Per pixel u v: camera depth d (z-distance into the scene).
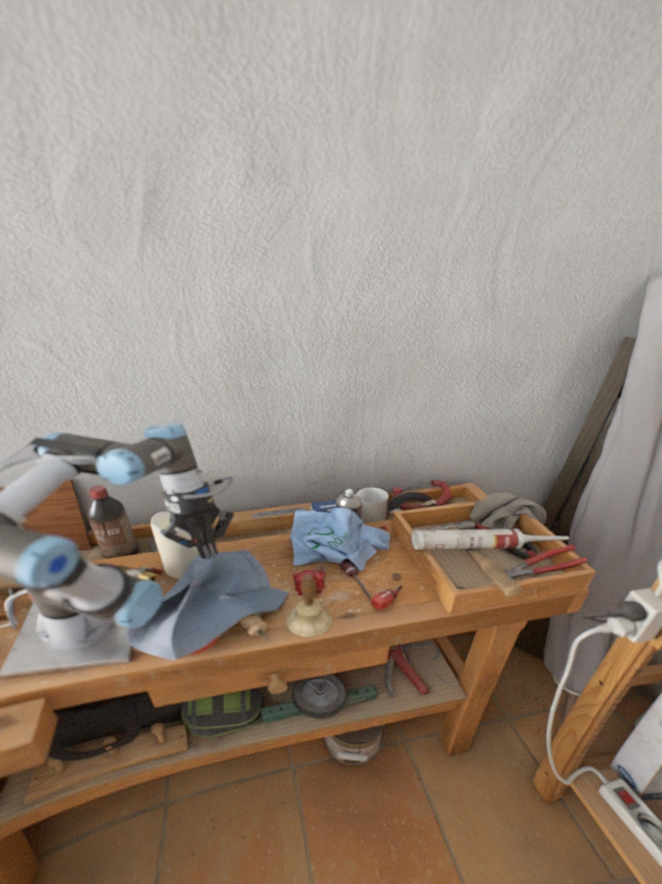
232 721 1.125
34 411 1.036
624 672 0.991
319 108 0.817
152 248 0.892
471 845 1.315
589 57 0.876
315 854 1.292
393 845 1.306
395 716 1.263
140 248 0.887
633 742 1.188
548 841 1.334
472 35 0.818
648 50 0.896
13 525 0.677
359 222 0.938
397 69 0.814
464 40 0.818
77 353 0.979
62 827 1.361
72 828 1.357
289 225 0.915
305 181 0.877
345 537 1.062
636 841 1.190
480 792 1.397
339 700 1.168
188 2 0.736
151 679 0.893
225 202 0.870
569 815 1.375
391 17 0.785
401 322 1.089
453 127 0.875
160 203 0.851
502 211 0.982
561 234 1.040
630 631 0.881
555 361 1.244
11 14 0.719
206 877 1.273
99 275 0.899
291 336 1.051
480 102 0.865
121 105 0.767
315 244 0.947
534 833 1.342
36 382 0.999
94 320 0.946
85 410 1.058
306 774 1.426
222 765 1.448
